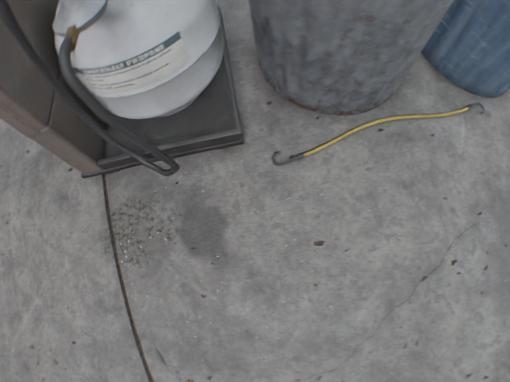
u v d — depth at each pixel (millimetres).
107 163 576
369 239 598
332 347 537
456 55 625
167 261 602
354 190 631
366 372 516
